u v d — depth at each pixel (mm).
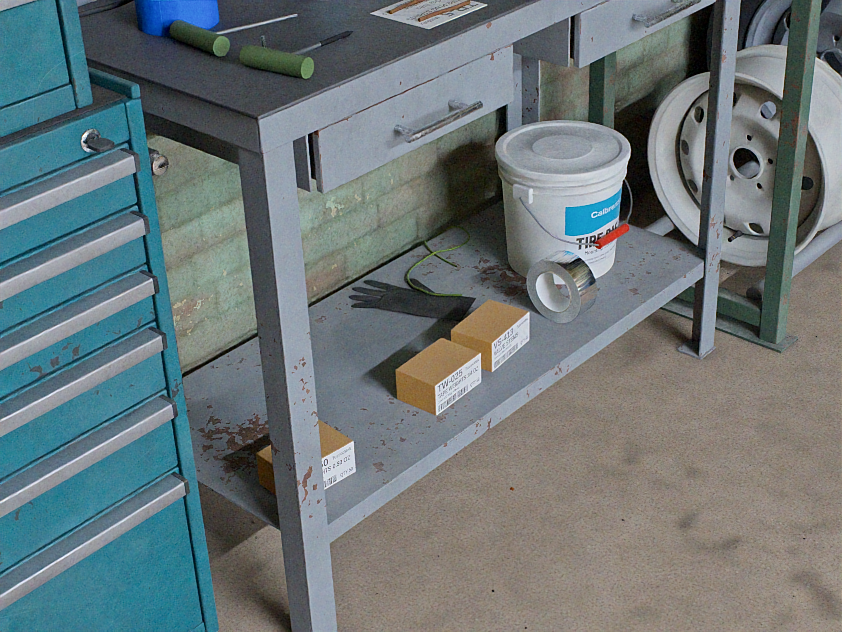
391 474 2185
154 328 1704
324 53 1859
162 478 1809
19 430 1607
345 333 2553
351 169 1855
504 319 2459
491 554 2348
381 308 2619
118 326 1670
